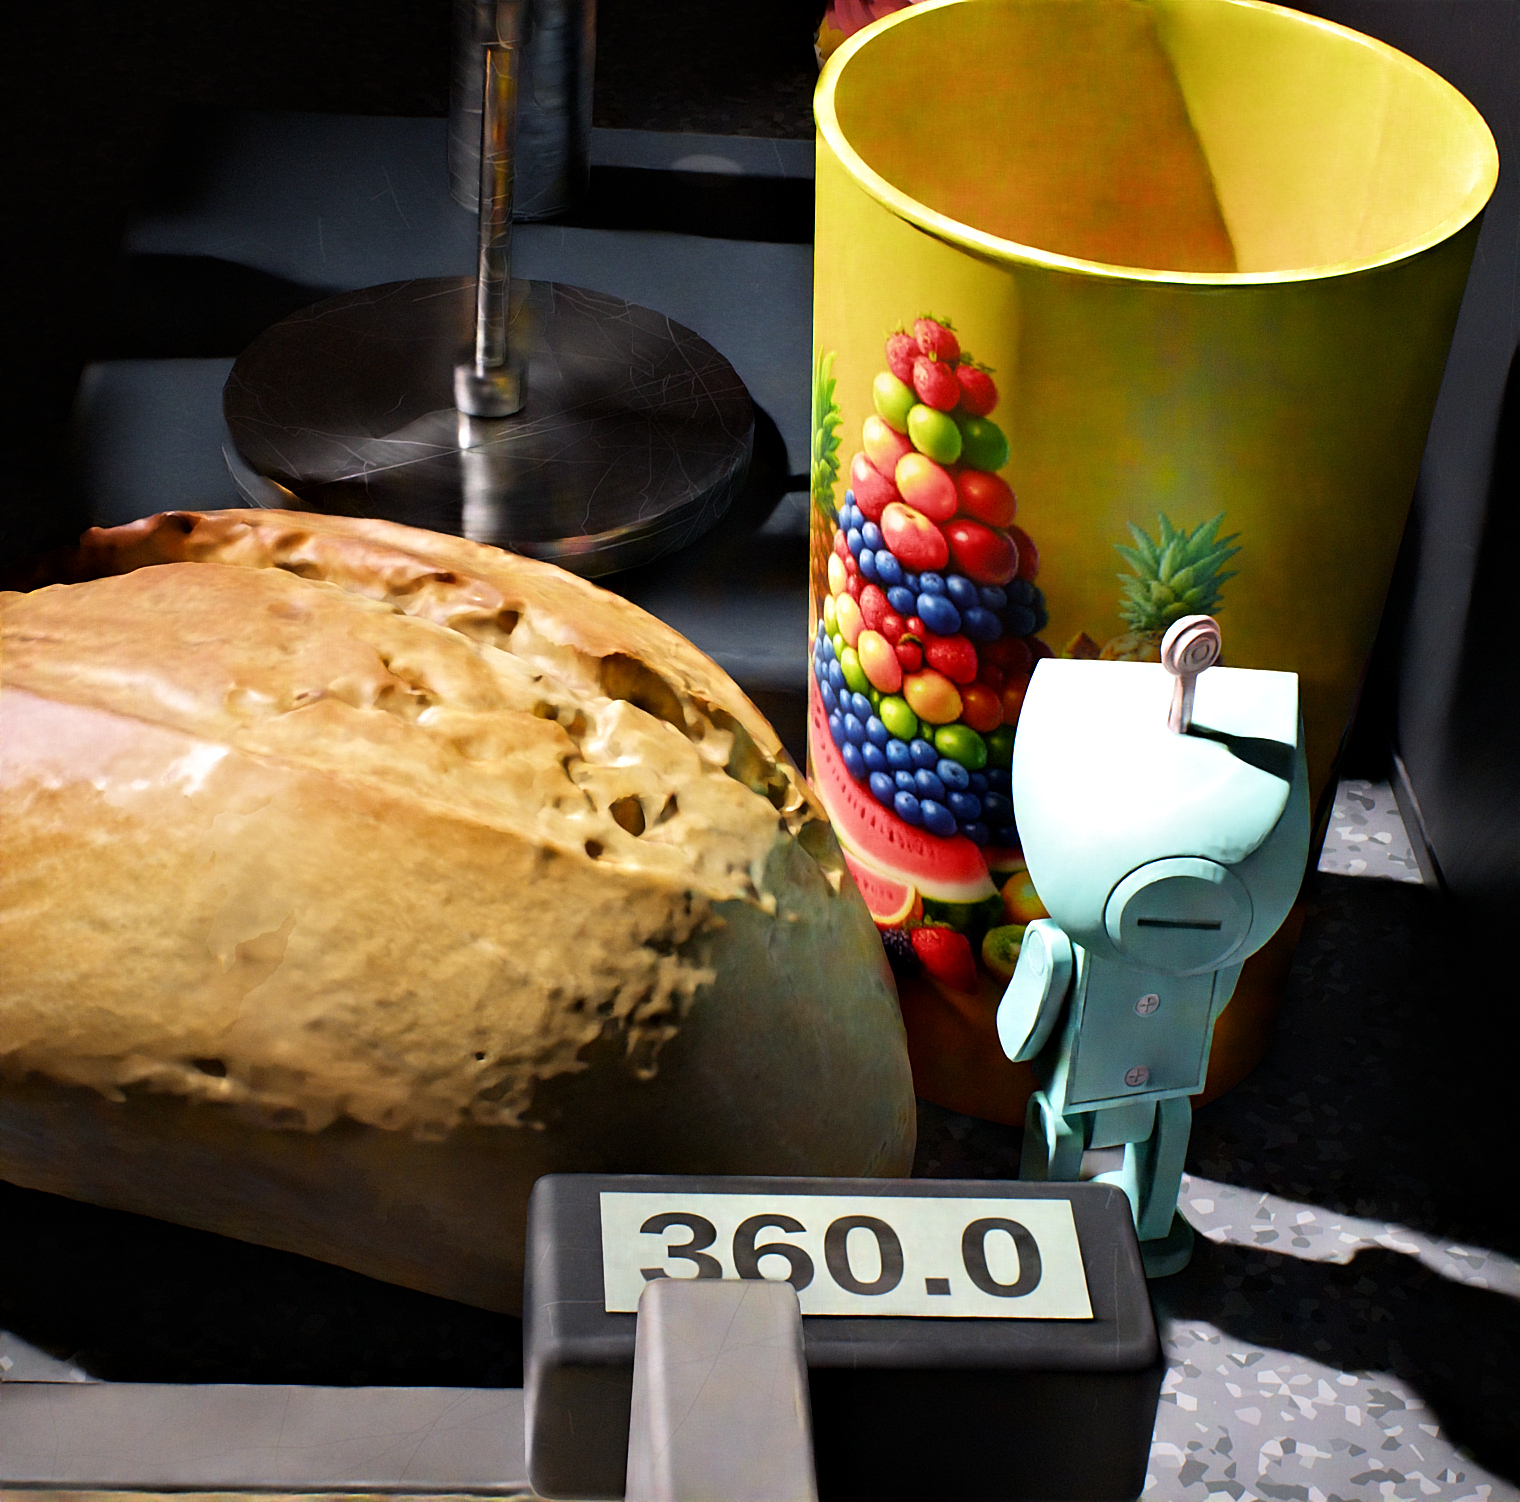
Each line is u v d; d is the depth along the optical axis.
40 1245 0.481
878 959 0.465
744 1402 0.375
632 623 0.470
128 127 0.740
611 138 0.685
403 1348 0.469
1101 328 0.438
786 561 0.571
